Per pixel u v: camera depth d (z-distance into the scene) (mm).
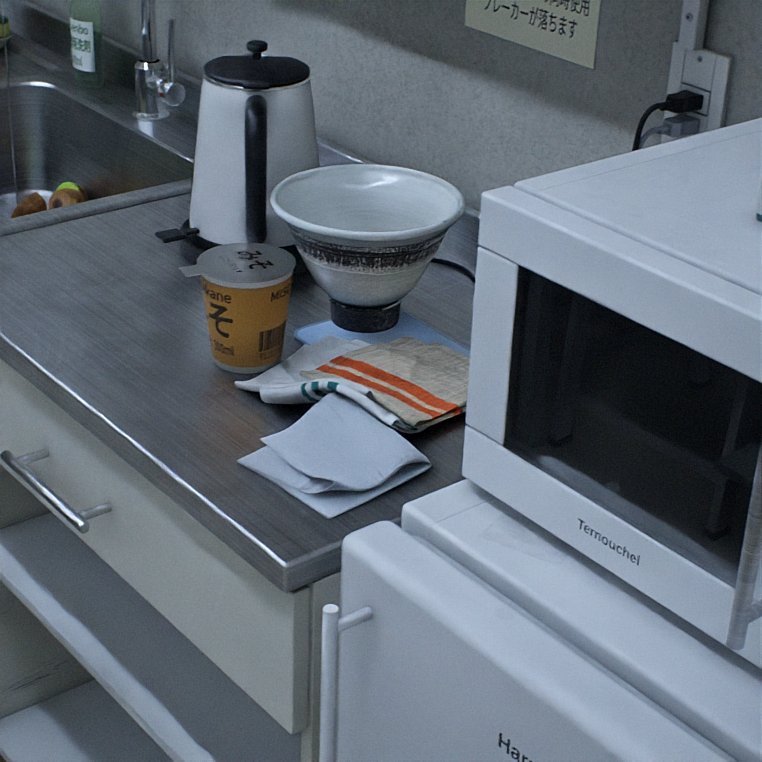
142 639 1768
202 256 1501
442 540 1188
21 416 1610
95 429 1443
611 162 1178
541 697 1034
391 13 1800
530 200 1105
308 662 1295
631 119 1545
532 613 1122
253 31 2038
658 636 1077
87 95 2282
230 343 1495
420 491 1331
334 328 1604
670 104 1440
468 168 1766
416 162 1839
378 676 1195
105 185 2253
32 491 1643
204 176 1707
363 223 1644
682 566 1056
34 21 2499
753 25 1396
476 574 1165
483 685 1084
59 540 1941
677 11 1461
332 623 1148
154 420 1424
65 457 1547
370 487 1319
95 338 1571
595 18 1545
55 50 2468
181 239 1717
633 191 1124
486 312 1150
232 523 1278
